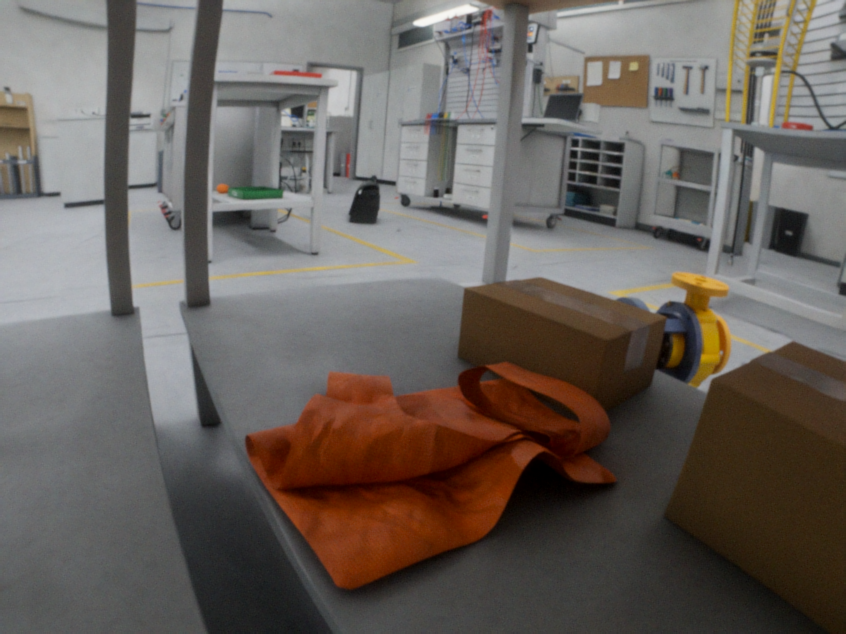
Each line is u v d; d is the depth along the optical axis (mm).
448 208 4632
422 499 334
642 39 4196
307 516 300
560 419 461
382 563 267
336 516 303
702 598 245
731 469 277
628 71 4434
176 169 2560
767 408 254
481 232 3272
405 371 563
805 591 229
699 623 227
